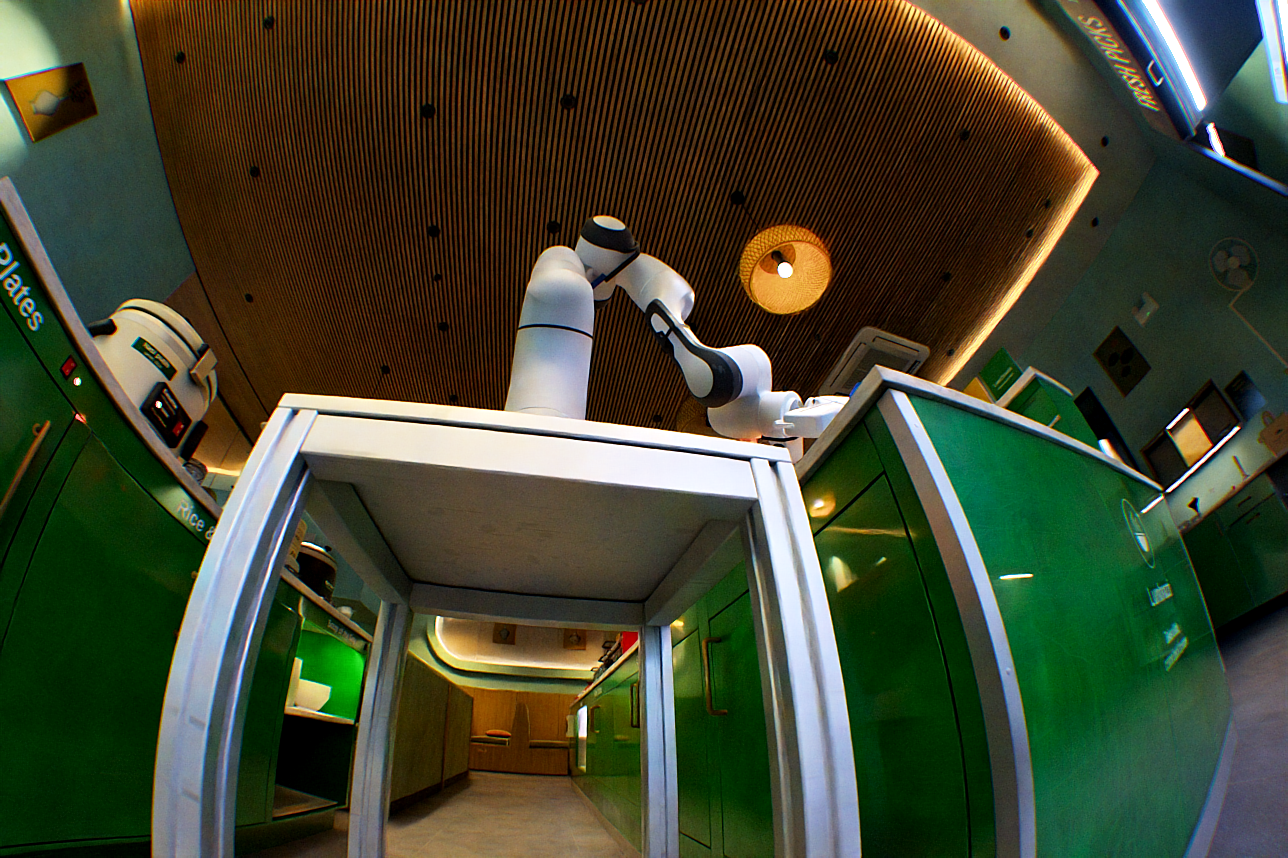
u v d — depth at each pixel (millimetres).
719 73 1782
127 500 408
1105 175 1392
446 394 4055
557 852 1278
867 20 1300
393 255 2778
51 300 188
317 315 3122
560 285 533
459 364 3753
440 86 1784
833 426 475
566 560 480
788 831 191
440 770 2471
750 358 701
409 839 1177
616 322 3409
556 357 539
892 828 275
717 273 3020
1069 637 253
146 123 1133
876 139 1977
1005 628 248
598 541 438
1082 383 2486
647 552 462
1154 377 1646
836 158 2164
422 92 1806
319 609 1128
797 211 2526
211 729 142
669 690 534
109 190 1118
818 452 504
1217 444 982
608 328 3460
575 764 3057
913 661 318
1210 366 1036
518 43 1628
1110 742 188
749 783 556
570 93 1926
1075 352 2533
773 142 2130
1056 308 2671
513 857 1166
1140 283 1609
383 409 278
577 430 300
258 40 1112
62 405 251
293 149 1903
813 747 202
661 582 530
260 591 210
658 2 1429
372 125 1922
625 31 1586
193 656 158
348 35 1345
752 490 303
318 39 1288
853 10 1265
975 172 1965
